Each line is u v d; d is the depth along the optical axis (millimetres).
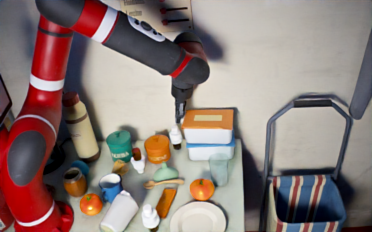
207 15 982
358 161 1237
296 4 921
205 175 1070
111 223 843
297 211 1266
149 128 1271
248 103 1148
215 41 1029
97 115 1266
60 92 894
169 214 938
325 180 1136
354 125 1140
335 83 1053
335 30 947
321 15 927
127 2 974
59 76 852
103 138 1333
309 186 1178
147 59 727
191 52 834
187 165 1126
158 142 1139
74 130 1109
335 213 1083
